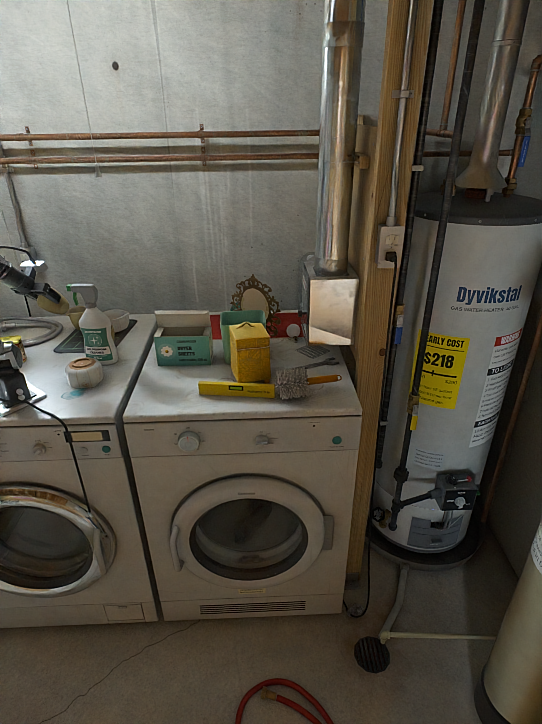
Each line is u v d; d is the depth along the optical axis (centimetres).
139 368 158.8
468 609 181.6
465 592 188.0
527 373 163.1
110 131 173.0
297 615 180.3
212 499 140.0
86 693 157.0
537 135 170.7
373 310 134.2
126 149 176.1
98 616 173.3
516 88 171.2
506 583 191.3
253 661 165.5
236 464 139.7
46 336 172.4
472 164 144.7
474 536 212.0
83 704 154.1
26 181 180.2
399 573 196.0
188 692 156.9
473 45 99.6
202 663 165.1
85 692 157.3
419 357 136.9
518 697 131.5
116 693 156.9
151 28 158.3
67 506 140.2
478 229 133.9
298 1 156.2
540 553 114.4
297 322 184.4
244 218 190.2
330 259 137.2
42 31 157.6
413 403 143.9
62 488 141.7
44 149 175.1
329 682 159.1
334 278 137.9
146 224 189.9
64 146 174.8
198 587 167.0
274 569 159.9
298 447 136.6
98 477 140.1
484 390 160.4
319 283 137.5
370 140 121.2
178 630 175.7
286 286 205.1
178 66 163.9
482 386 159.3
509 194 149.8
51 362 157.7
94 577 155.1
